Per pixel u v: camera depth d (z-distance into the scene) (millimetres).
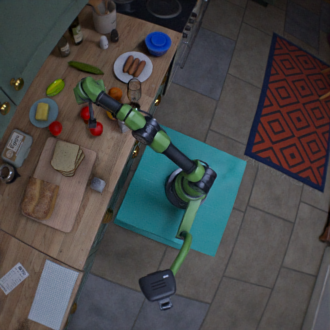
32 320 918
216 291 1876
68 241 1022
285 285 1922
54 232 1025
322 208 2118
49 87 1115
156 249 1916
